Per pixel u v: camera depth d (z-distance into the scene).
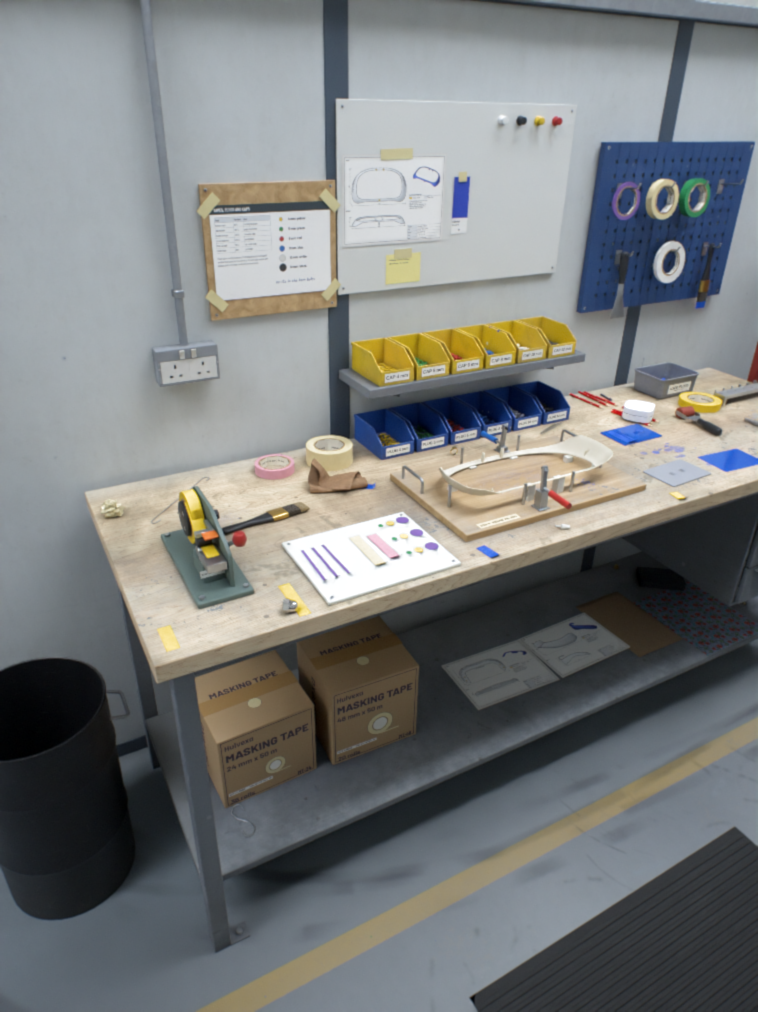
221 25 1.488
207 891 1.570
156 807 2.023
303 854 1.904
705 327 2.623
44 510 1.745
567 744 2.251
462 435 2.029
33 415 1.639
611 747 2.244
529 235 2.069
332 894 1.809
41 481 1.711
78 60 1.399
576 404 2.325
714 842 1.955
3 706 1.738
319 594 1.397
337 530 1.593
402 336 1.999
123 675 2.058
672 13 1.948
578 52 1.905
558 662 2.281
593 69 1.948
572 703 2.128
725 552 2.165
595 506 1.728
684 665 2.284
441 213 1.904
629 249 2.253
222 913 1.627
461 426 2.132
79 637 1.938
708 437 2.108
